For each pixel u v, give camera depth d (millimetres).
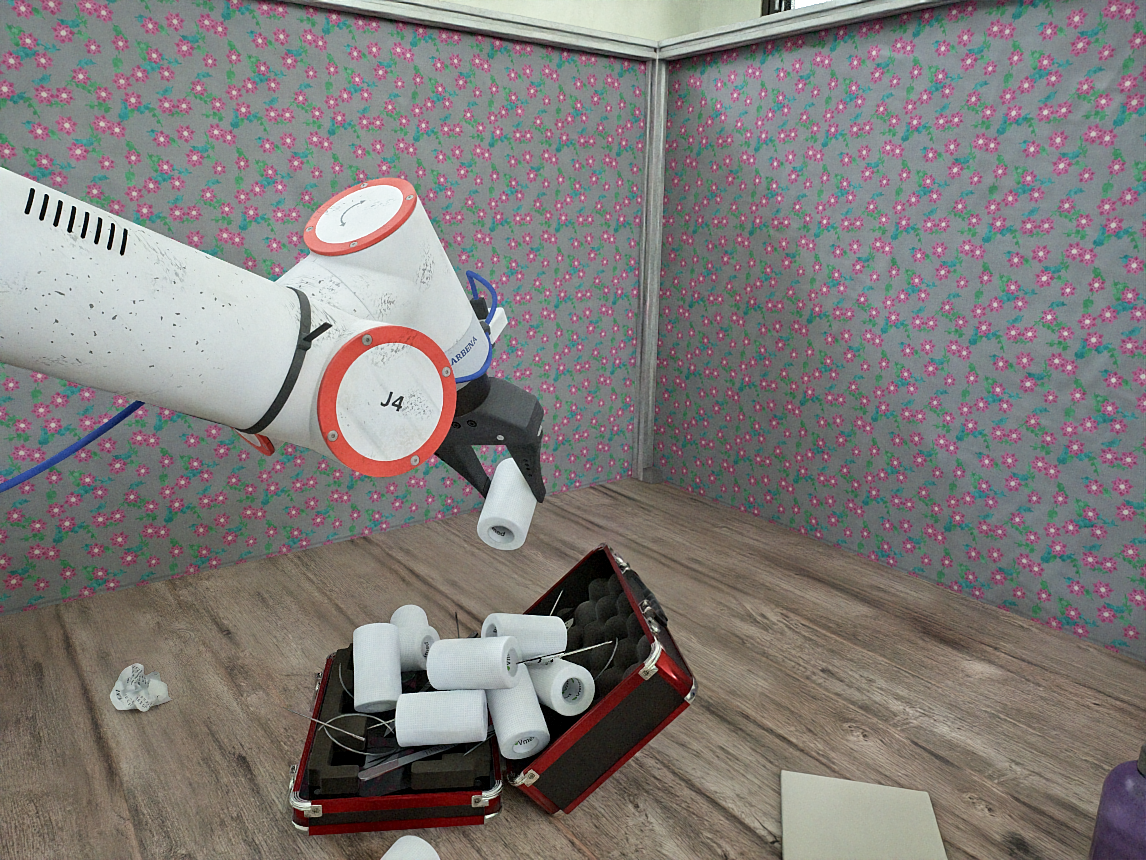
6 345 329
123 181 1045
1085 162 972
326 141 1184
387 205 536
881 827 701
